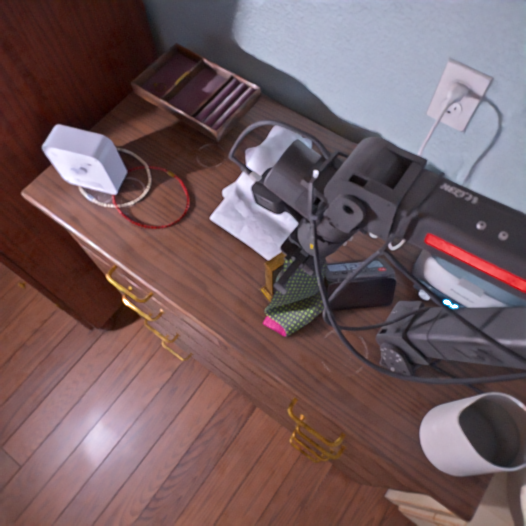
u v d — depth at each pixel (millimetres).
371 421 693
